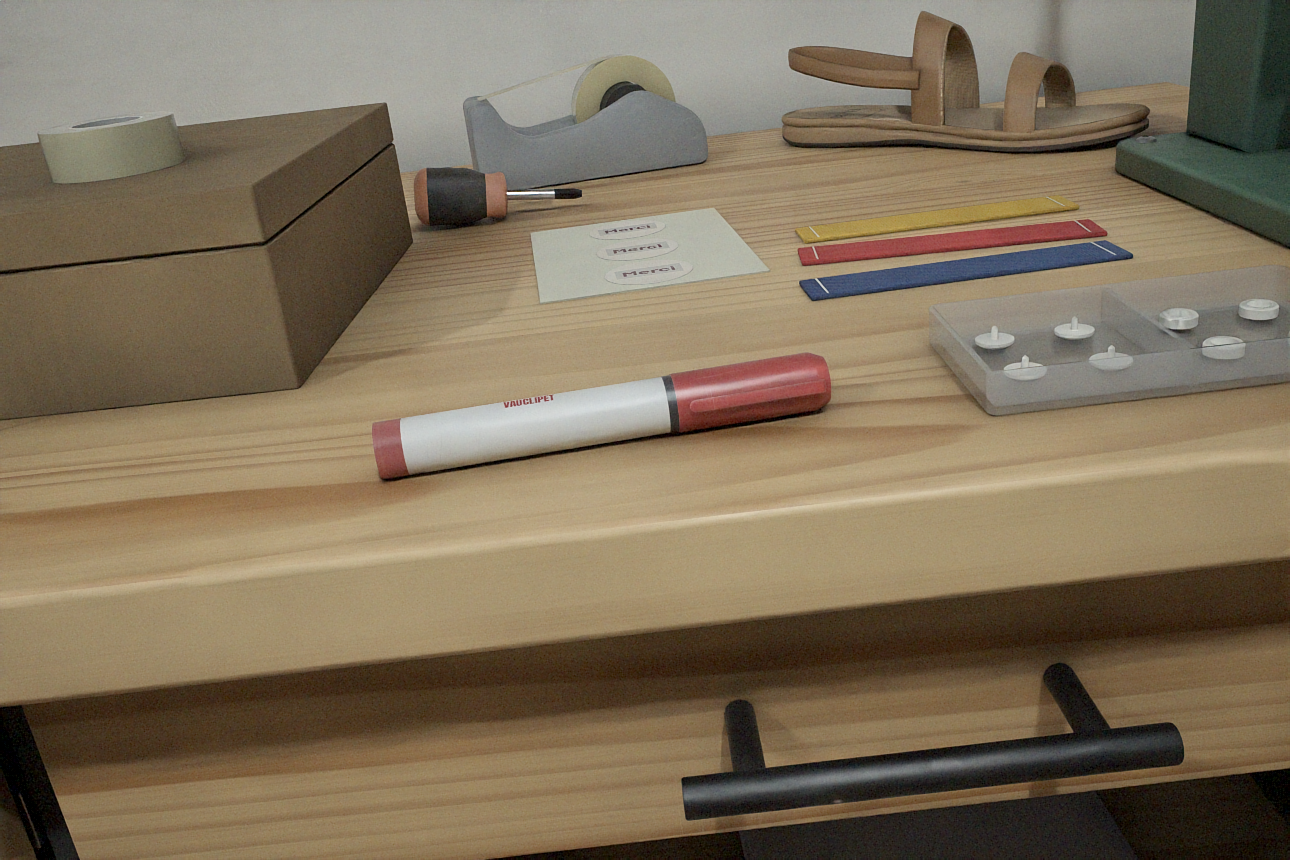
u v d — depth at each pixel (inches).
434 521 12.52
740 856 31.04
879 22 34.19
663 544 12.07
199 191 16.01
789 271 20.00
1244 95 21.26
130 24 33.49
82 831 14.89
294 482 13.92
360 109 23.50
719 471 12.89
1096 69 34.92
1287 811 36.02
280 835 15.03
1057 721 14.78
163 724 14.32
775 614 12.45
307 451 14.80
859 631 14.17
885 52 34.52
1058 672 14.26
